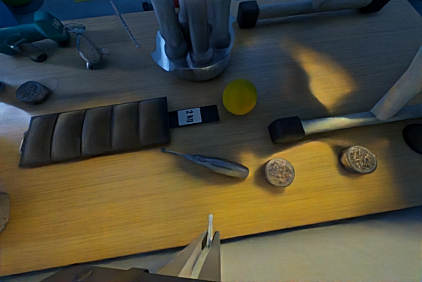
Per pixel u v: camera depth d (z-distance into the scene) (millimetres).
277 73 308
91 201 234
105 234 220
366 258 153
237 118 277
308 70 309
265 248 199
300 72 308
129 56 328
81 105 290
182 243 215
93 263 230
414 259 142
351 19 355
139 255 233
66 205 233
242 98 219
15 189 242
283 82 301
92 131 243
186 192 237
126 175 246
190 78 292
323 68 310
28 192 240
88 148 241
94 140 240
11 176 249
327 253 170
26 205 234
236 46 333
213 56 262
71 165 253
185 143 263
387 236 184
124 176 246
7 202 232
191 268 104
